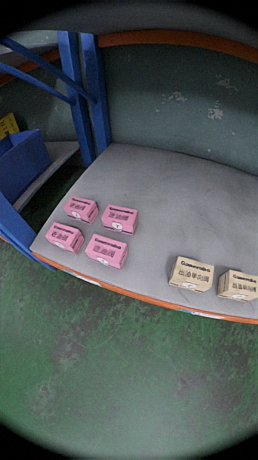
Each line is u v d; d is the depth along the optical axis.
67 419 0.179
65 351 0.286
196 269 0.217
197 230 0.301
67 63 0.257
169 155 0.454
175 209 0.331
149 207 0.335
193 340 0.301
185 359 0.277
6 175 0.305
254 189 0.376
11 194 0.340
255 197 0.358
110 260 0.234
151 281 0.249
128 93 0.357
